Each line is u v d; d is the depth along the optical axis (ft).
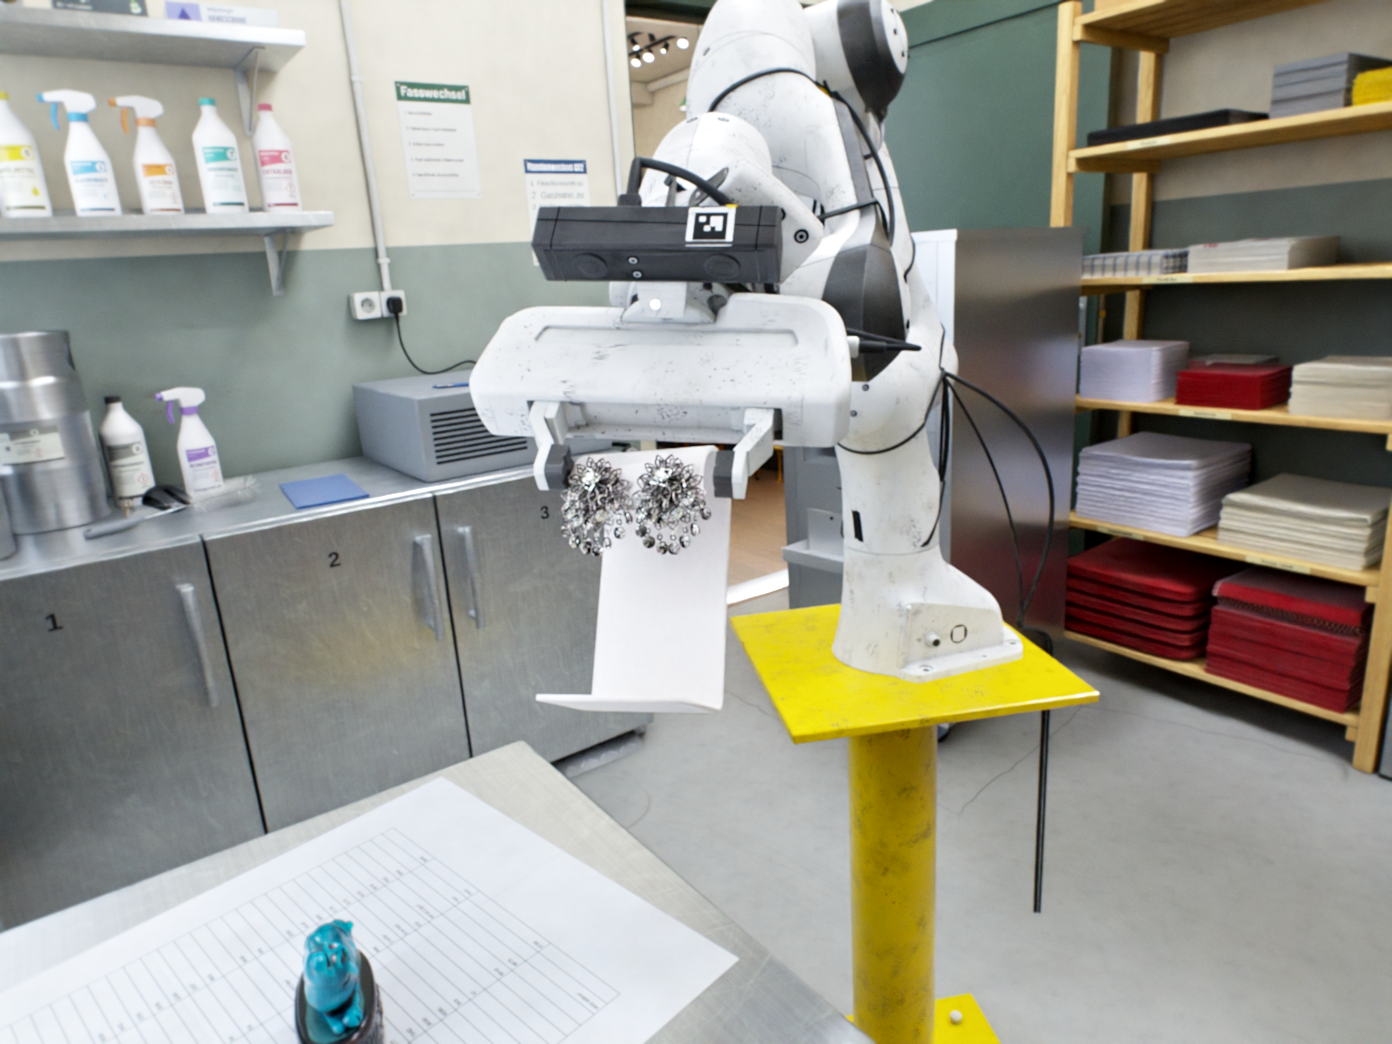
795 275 1.980
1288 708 8.002
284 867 1.930
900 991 3.860
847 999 5.161
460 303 8.532
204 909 1.813
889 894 3.740
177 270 7.151
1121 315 9.343
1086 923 5.621
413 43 7.880
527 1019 1.492
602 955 1.622
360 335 8.053
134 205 6.913
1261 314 8.283
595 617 7.568
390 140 7.911
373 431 7.707
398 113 7.905
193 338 7.299
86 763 5.561
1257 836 6.330
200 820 6.011
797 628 3.914
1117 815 6.661
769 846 6.563
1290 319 8.102
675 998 1.516
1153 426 9.309
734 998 1.509
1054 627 8.551
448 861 1.915
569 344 1.604
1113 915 5.674
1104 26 7.738
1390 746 6.808
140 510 6.582
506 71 8.398
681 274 1.508
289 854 1.974
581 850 1.924
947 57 9.851
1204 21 7.786
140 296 7.038
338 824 2.075
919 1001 3.897
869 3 2.712
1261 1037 4.746
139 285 7.021
